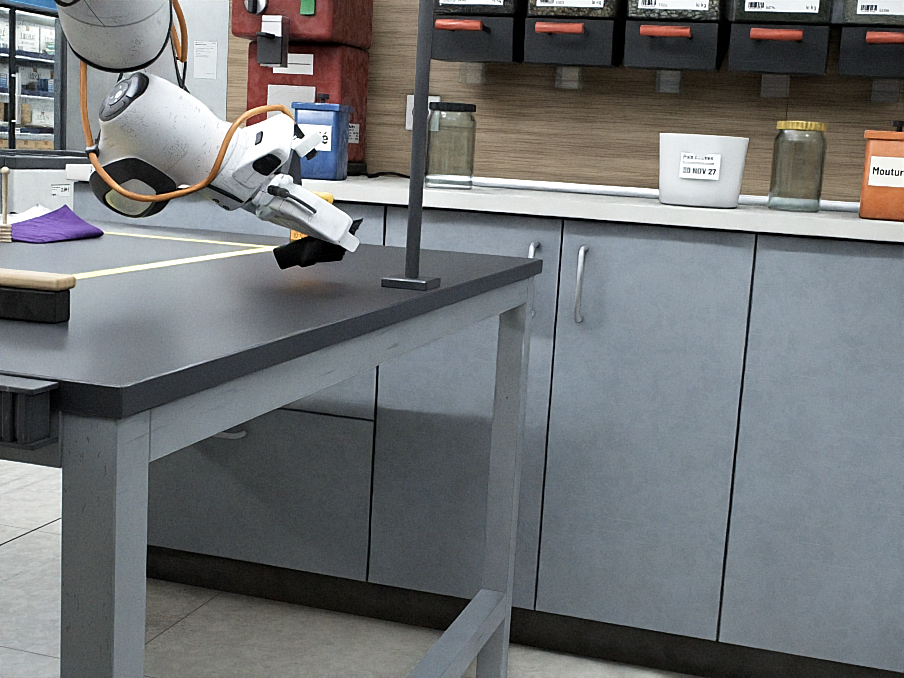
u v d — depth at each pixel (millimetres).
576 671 2362
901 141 2118
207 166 1363
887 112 2694
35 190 5082
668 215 2183
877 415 2144
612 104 2870
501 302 1890
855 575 2192
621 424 2282
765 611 2249
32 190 5063
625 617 2330
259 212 1448
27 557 2801
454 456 2390
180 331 1108
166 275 1528
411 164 1533
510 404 2083
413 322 1492
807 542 2209
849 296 2131
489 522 2123
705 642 2360
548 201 2244
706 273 2199
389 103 3032
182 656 2323
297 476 2498
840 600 2206
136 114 1314
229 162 1367
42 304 1103
